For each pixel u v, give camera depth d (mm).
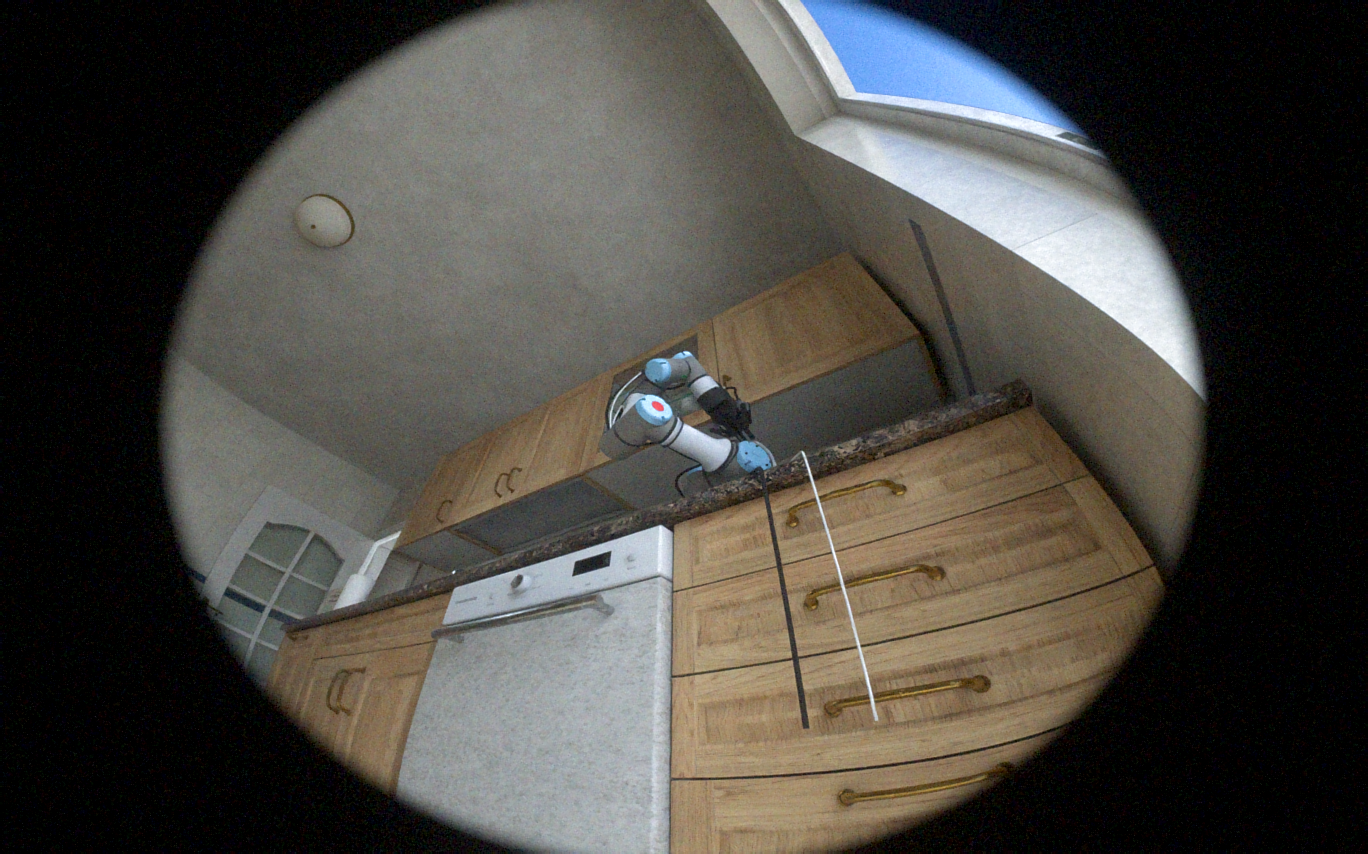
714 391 1052
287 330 2413
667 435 871
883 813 361
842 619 535
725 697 542
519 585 845
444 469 2416
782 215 1992
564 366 2656
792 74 1184
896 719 430
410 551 2096
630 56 1506
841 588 522
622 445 896
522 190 1895
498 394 2824
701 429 1436
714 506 771
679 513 787
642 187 1899
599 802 491
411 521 2179
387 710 873
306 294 2241
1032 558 463
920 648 463
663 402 882
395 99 1563
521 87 1577
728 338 1686
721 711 536
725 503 764
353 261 2114
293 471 2968
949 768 363
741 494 743
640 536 789
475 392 2810
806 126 1298
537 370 2678
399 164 1775
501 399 2857
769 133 1727
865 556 575
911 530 567
